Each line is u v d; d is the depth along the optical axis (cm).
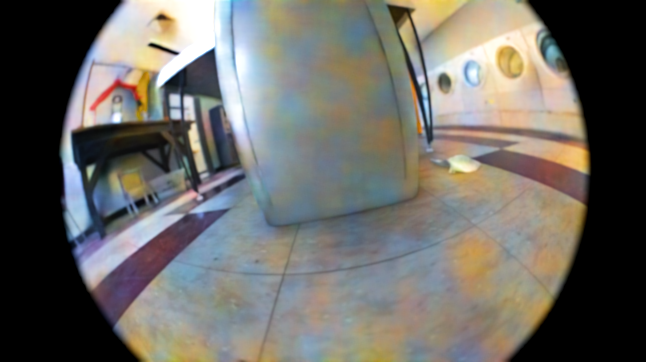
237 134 26.6
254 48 21.7
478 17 80.5
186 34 111.8
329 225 29.2
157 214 59.8
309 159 28.0
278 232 30.0
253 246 26.1
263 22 20.0
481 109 132.0
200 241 29.0
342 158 27.9
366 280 15.2
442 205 24.6
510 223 11.7
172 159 199.6
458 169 34.6
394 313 9.9
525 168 20.2
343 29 20.9
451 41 182.1
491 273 8.0
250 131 26.4
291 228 30.8
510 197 16.1
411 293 11.5
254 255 23.3
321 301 13.5
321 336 9.2
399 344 6.5
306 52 22.4
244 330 9.5
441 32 192.6
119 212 76.4
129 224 46.5
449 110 203.0
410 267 14.9
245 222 37.0
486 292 6.6
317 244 24.2
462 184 28.8
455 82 162.0
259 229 32.4
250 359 6.0
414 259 15.8
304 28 20.8
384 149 27.4
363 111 25.5
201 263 20.9
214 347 6.1
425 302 9.7
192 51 47.4
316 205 30.6
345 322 10.4
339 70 23.5
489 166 31.5
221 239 29.6
